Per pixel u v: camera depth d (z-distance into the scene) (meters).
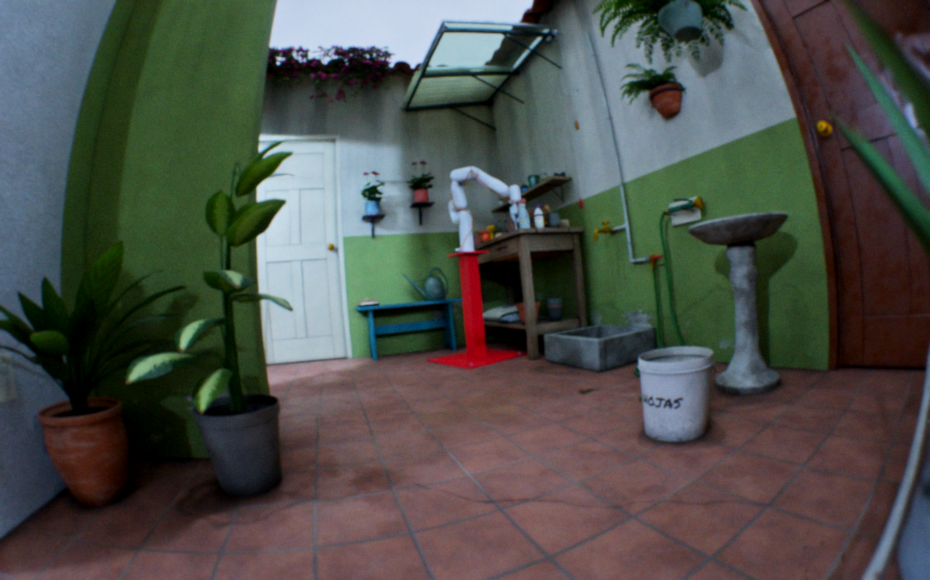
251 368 1.048
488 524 0.663
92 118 0.825
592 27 2.225
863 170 0.882
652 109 1.888
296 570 0.499
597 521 0.614
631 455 0.874
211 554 0.495
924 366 0.637
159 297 0.955
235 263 1.058
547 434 1.128
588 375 1.821
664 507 0.603
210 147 1.044
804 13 0.935
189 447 0.939
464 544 0.599
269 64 2.698
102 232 0.883
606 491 0.722
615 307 2.360
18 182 0.491
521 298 3.571
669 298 1.839
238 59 1.086
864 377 0.833
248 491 0.759
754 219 1.032
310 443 1.164
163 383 0.933
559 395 1.547
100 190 0.883
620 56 2.042
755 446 0.723
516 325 2.633
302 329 3.062
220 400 0.916
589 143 2.465
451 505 0.753
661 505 0.613
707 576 0.376
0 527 0.236
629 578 0.431
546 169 3.007
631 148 2.097
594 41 2.237
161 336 0.946
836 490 0.419
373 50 3.034
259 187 3.013
